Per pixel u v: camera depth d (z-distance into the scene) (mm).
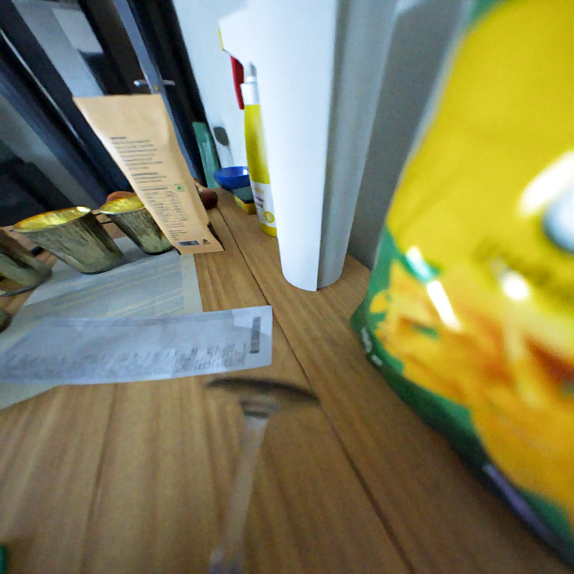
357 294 210
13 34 1880
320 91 95
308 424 125
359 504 99
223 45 198
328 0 75
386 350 112
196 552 91
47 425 131
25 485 110
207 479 109
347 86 97
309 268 190
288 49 88
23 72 1906
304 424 126
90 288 237
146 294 224
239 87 223
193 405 137
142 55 740
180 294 222
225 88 553
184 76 1181
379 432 121
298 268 197
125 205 270
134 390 146
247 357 161
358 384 142
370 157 203
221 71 529
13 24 1940
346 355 159
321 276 205
